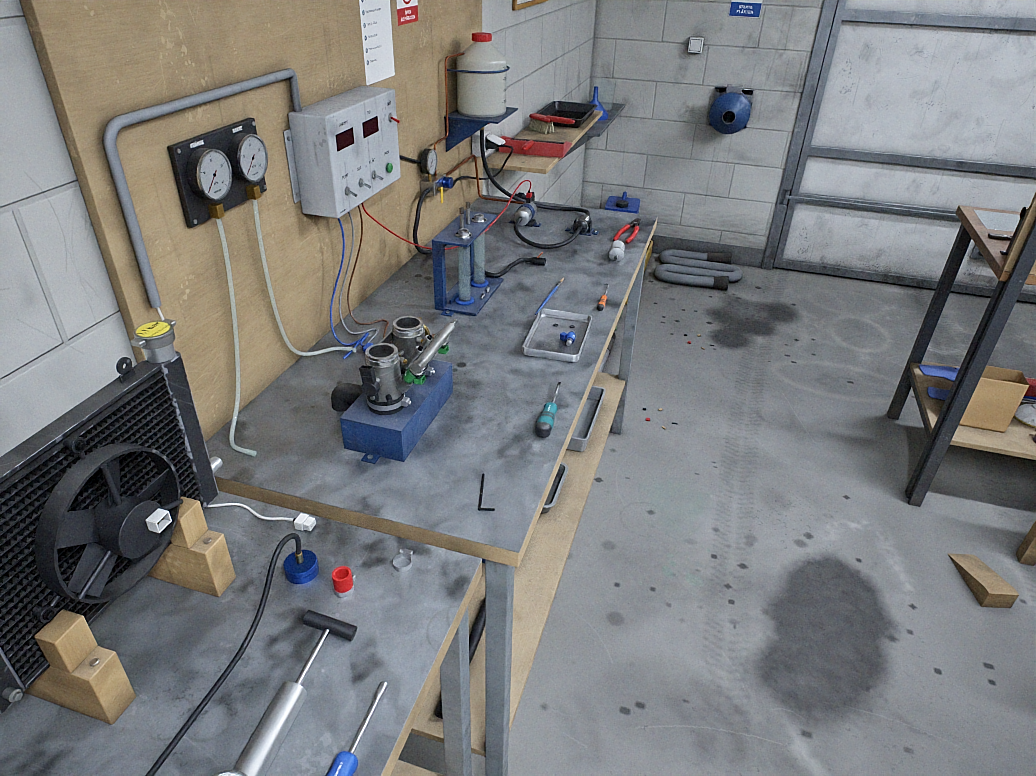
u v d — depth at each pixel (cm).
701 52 374.4
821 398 307.5
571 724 179.1
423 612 98.1
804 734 178.3
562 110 320.5
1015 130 353.9
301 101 137.4
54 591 76.8
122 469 85.1
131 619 96.0
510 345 161.0
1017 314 380.7
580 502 210.6
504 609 117.9
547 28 297.5
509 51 256.3
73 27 88.7
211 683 88.2
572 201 412.6
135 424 85.3
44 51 86.2
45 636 76.7
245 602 98.8
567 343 159.2
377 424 122.9
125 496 85.9
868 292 399.8
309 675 89.5
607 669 192.6
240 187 123.0
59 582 74.2
